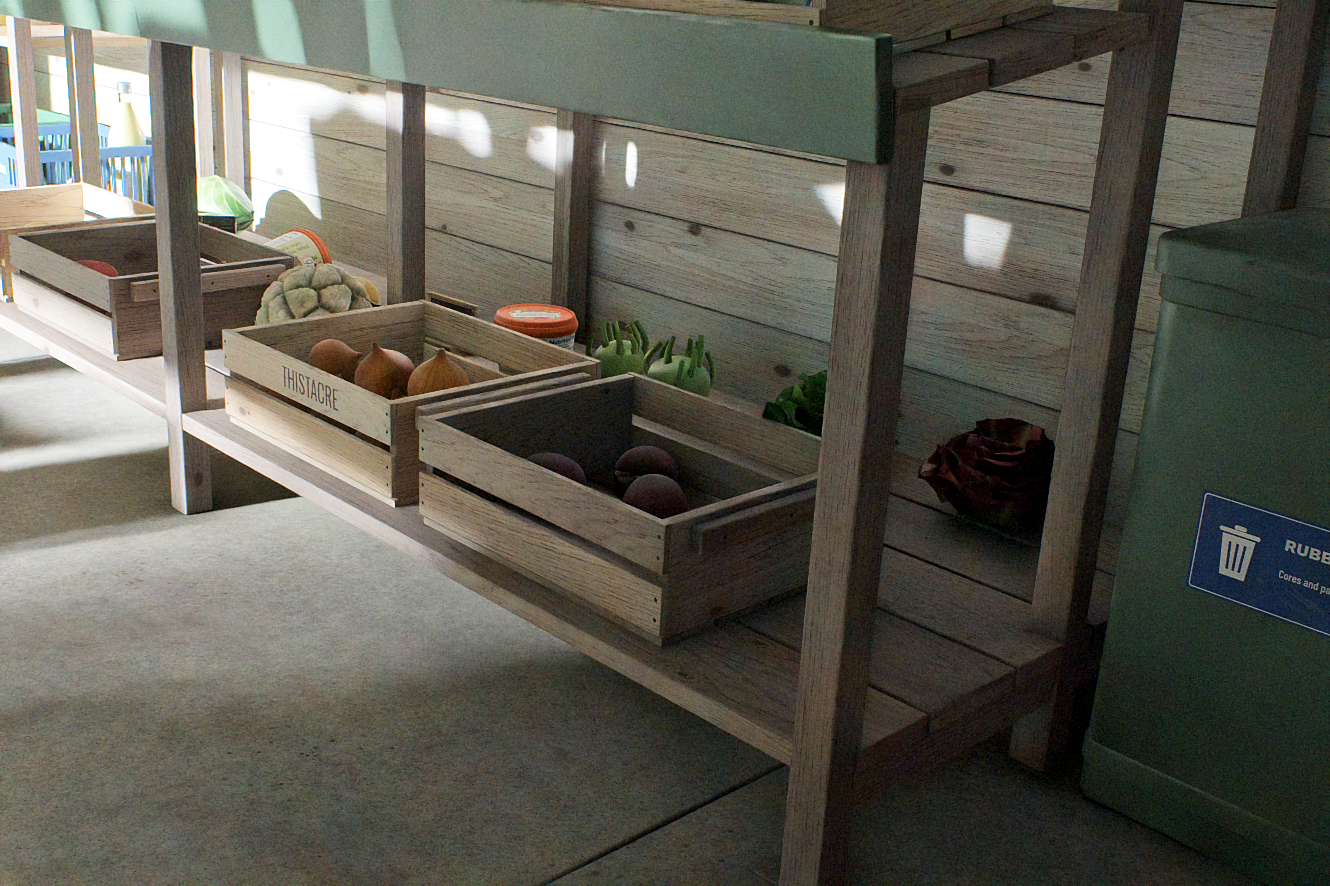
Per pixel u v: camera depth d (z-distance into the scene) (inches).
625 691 59.85
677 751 55.60
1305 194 57.93
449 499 59.13
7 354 100.32
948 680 50.38
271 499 77.61
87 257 92.36
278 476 66.91
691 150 82.11
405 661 61.26
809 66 38.79
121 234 93.52
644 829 50.59
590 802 51.98
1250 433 46.41
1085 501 51.81
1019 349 69.10
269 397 68.62
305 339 73.48
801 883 46.58
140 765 52.55
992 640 53.55
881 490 42.52
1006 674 51.13
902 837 50.89
